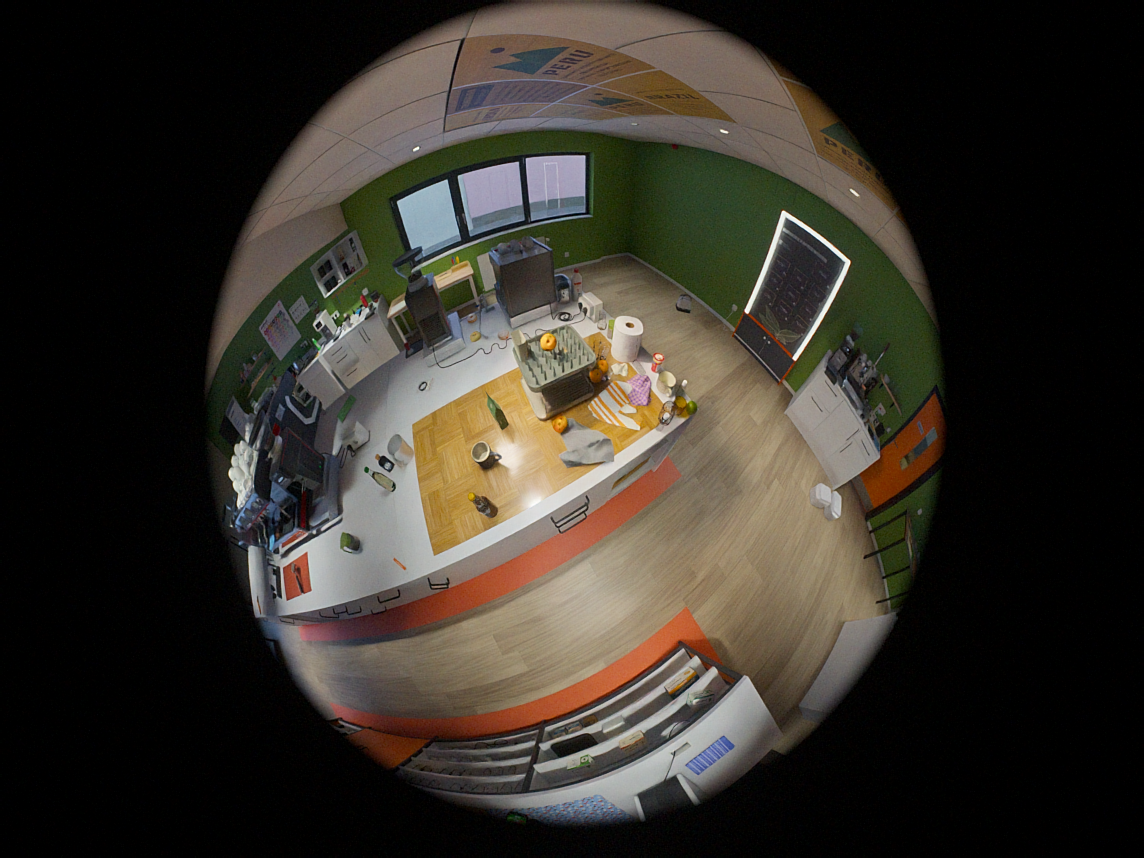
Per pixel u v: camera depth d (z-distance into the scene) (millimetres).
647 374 1326
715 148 1442
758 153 861
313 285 1411
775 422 2150
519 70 347
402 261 859
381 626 1021
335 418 1185
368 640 879
